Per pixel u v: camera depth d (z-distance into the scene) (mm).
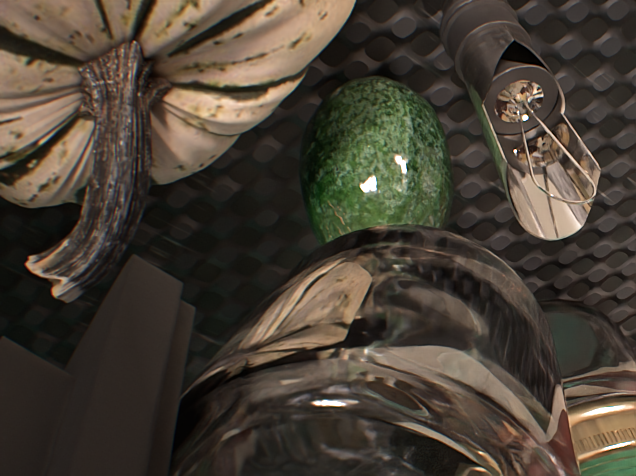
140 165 214
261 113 244
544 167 289
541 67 285
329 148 295
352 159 291
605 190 400
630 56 358
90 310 346
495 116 290
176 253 344
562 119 292
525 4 330
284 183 342
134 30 211
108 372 75
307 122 330
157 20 209
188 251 346
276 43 232
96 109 211
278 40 232
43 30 202
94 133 210
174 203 330
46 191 228
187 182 327
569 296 434
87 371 80
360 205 289
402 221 293
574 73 355
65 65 211
